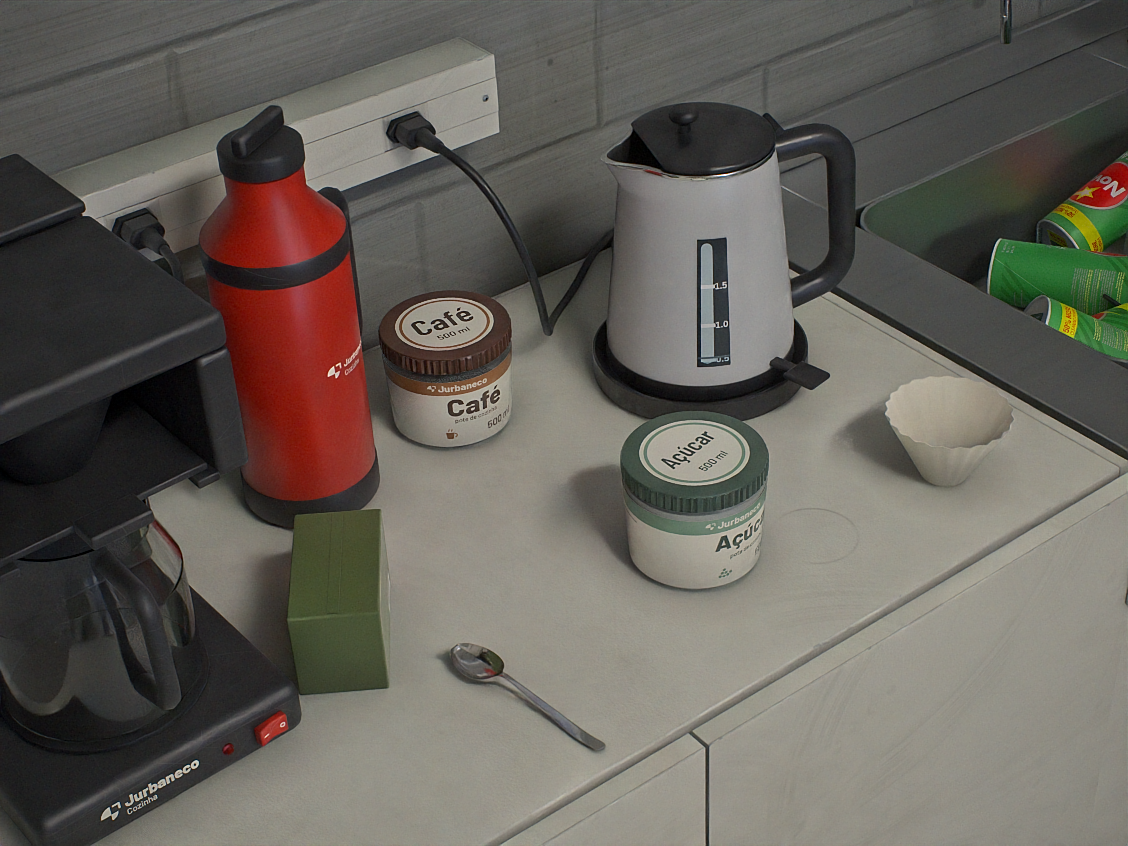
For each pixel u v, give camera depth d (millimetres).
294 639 1233
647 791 1194
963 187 1861
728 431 1336
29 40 1310
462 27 1537
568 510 1418
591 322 1635
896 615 1310
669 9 1668
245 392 1347
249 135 1254
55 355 1025
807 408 1514
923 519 1390
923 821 1448
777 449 1470
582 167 1691
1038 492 1410
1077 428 1485
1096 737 1573
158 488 1090
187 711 1192
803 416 1505
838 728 1305
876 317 1638
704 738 1220
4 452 1059
